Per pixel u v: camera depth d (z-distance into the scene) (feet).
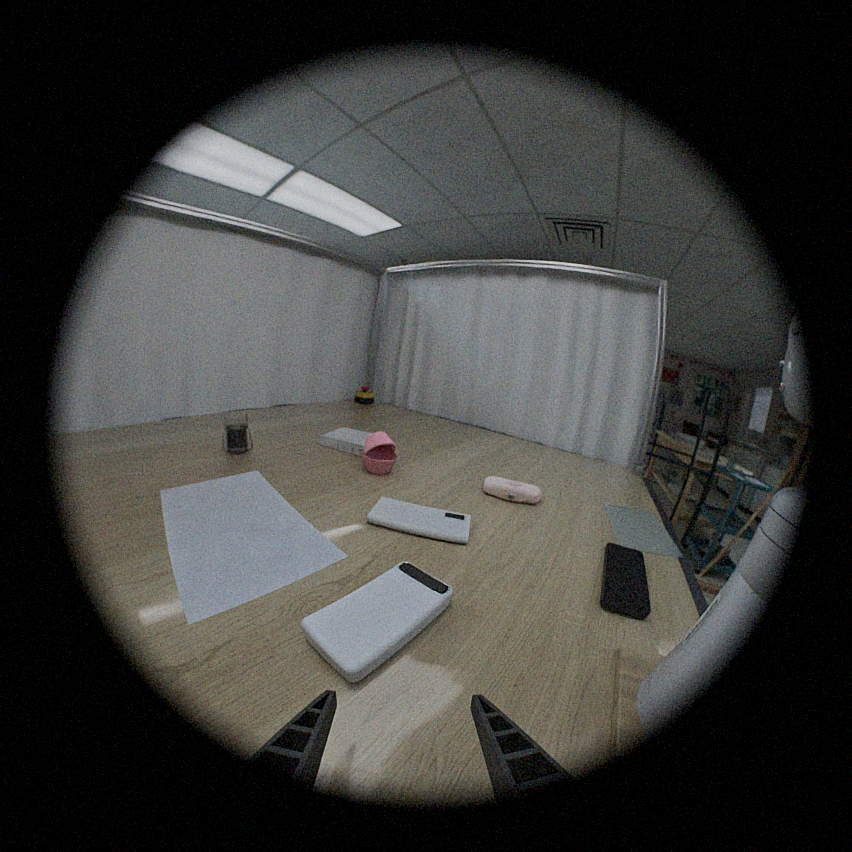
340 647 0.499
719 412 11.468
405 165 3.811
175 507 0.895
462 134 2.739
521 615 0.763
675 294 6.027
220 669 0.359
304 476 1.589
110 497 0.717
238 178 3.445
